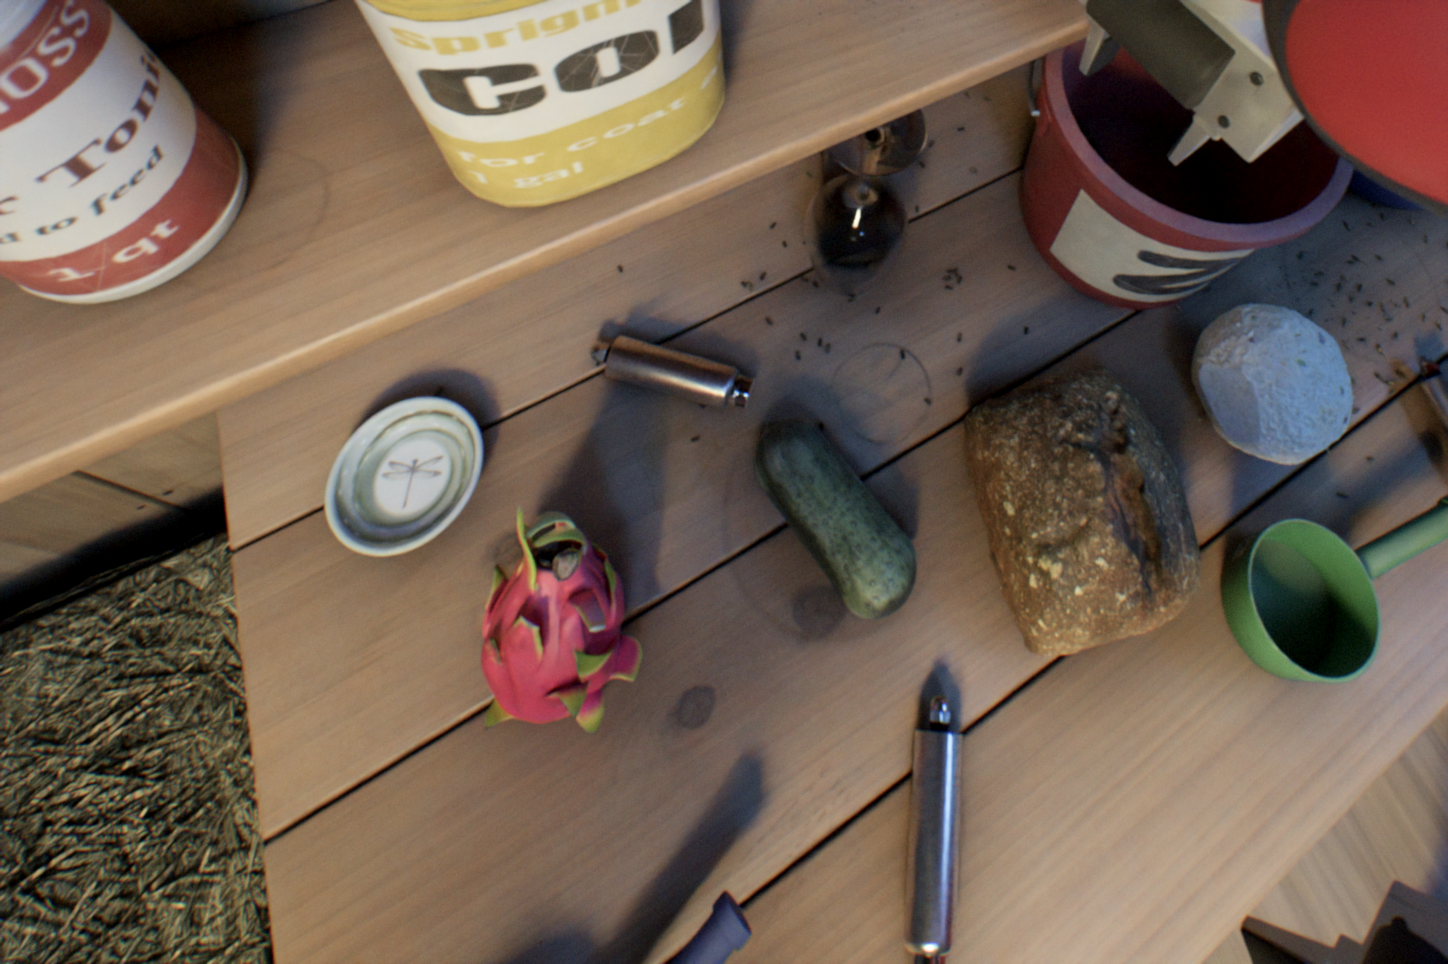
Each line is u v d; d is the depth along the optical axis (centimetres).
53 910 61.3
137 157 35.3
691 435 65.9
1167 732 58.7
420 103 37.3
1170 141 87.1
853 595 57.7
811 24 53.7
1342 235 83.9
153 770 66.3
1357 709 60.8
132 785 65.4
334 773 52.2
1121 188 60.9
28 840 63.5
